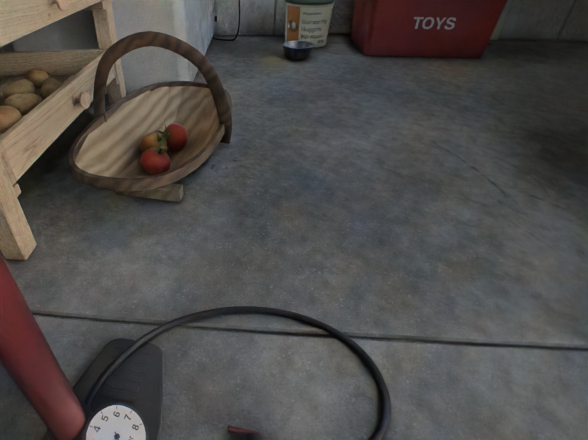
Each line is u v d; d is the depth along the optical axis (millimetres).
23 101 748
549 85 1209
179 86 937
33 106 765
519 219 658
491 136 920
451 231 638
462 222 656
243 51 1605
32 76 871
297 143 911
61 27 1004
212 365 455
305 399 417
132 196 750
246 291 547
